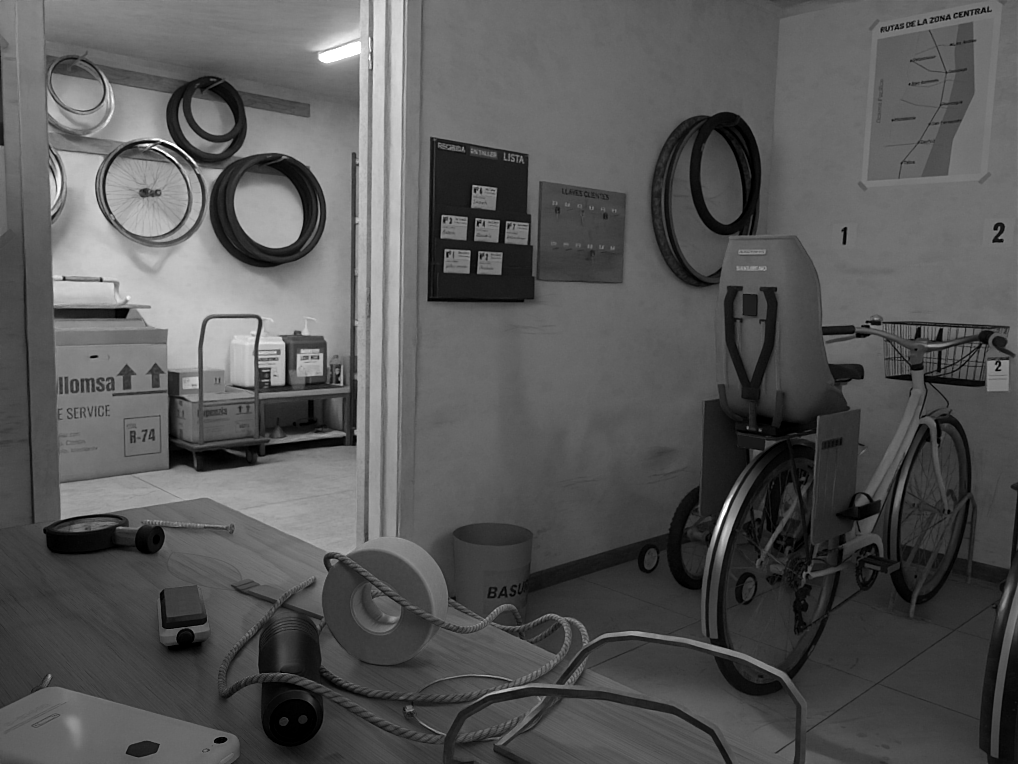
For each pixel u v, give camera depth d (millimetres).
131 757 374
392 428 2699
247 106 5649
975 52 3359
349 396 5837
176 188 5403
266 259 5557
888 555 2920
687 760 401
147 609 563
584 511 3344
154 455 4928
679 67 3469
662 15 3362
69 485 4555
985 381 2661
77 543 667
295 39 4635
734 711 2309
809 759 2081
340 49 4714
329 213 6171
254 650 506
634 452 3524
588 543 3380
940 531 3561
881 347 3693
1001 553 3398
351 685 456
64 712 410
